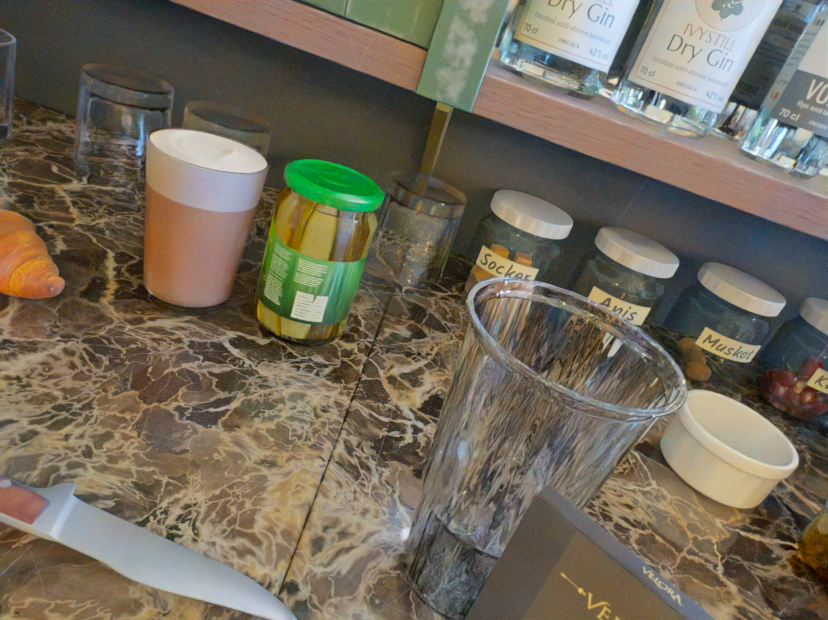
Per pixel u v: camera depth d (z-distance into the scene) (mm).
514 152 657
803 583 400
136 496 296
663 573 366
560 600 184
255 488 322
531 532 186
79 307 404
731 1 469
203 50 648
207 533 291
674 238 678
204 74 659
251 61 647
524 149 655
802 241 664
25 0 648
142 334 401
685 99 502
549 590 186
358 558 305
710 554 395
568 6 473
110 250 476
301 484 335
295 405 389
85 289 423
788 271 680
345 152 678
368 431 390
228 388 382
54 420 319
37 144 597
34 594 244
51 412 323
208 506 304
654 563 371
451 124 652
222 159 386
